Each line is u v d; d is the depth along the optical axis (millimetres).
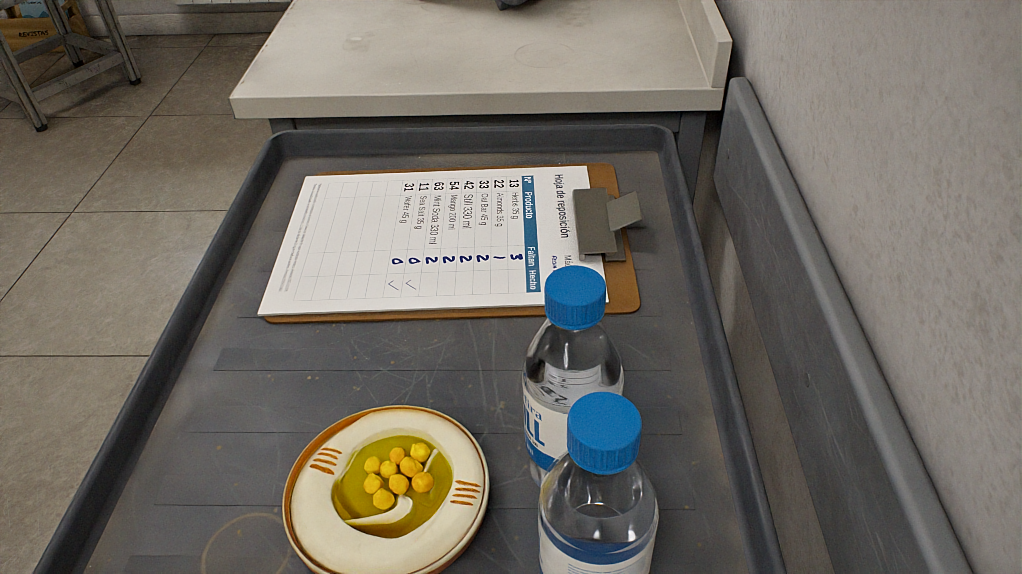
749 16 780
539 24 974
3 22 3097
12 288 2011
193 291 621
